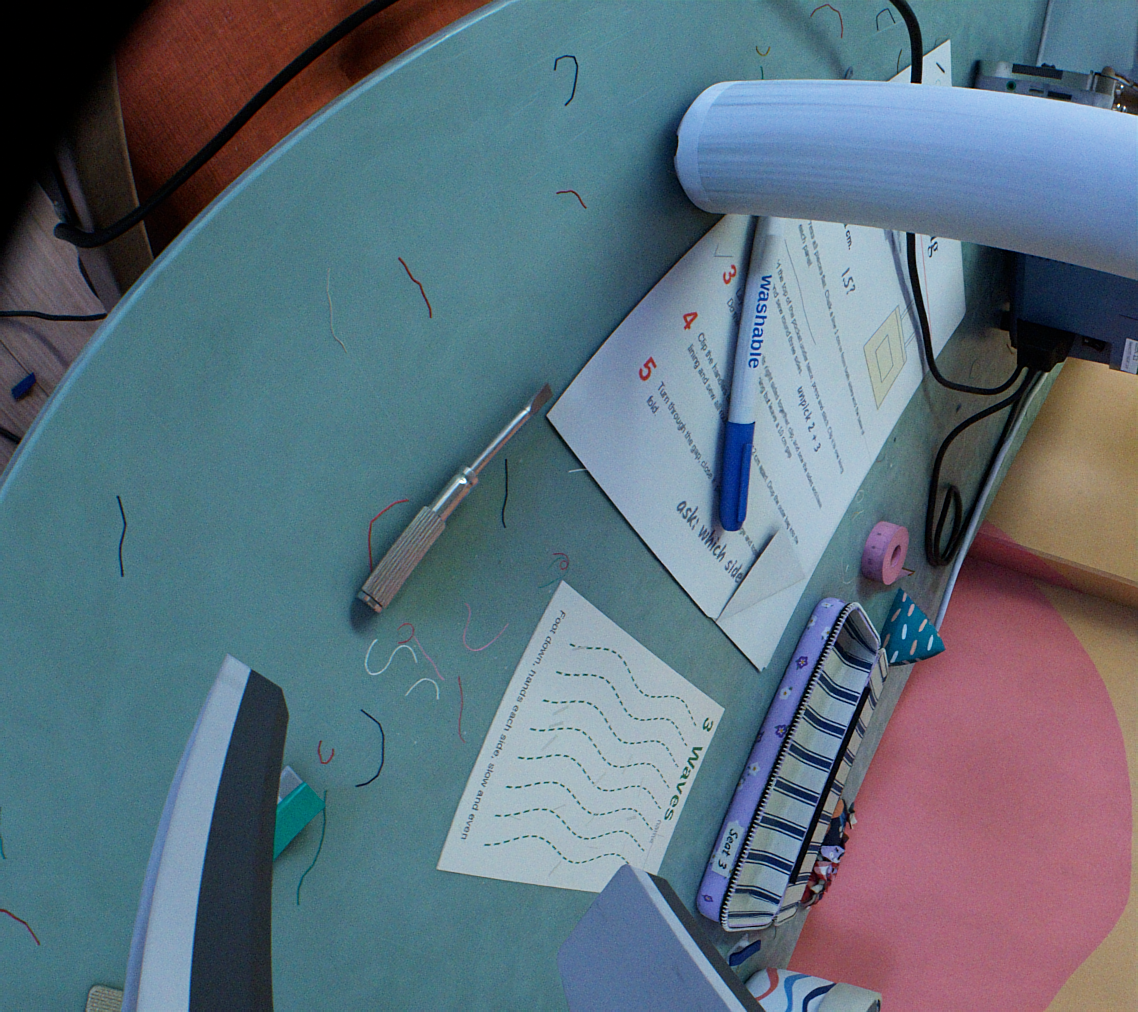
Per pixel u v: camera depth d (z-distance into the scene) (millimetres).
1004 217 159
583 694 223
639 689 258
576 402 172
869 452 400
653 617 255
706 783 340
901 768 697
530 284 135
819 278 272
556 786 219
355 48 105
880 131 146
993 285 493
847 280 295
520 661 186
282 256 63
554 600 194
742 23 148
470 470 136
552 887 228
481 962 190
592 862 252
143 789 61
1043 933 647
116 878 53
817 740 465
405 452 119
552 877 226
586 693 225
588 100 118
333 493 101
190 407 56
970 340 495
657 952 75
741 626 327
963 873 663
